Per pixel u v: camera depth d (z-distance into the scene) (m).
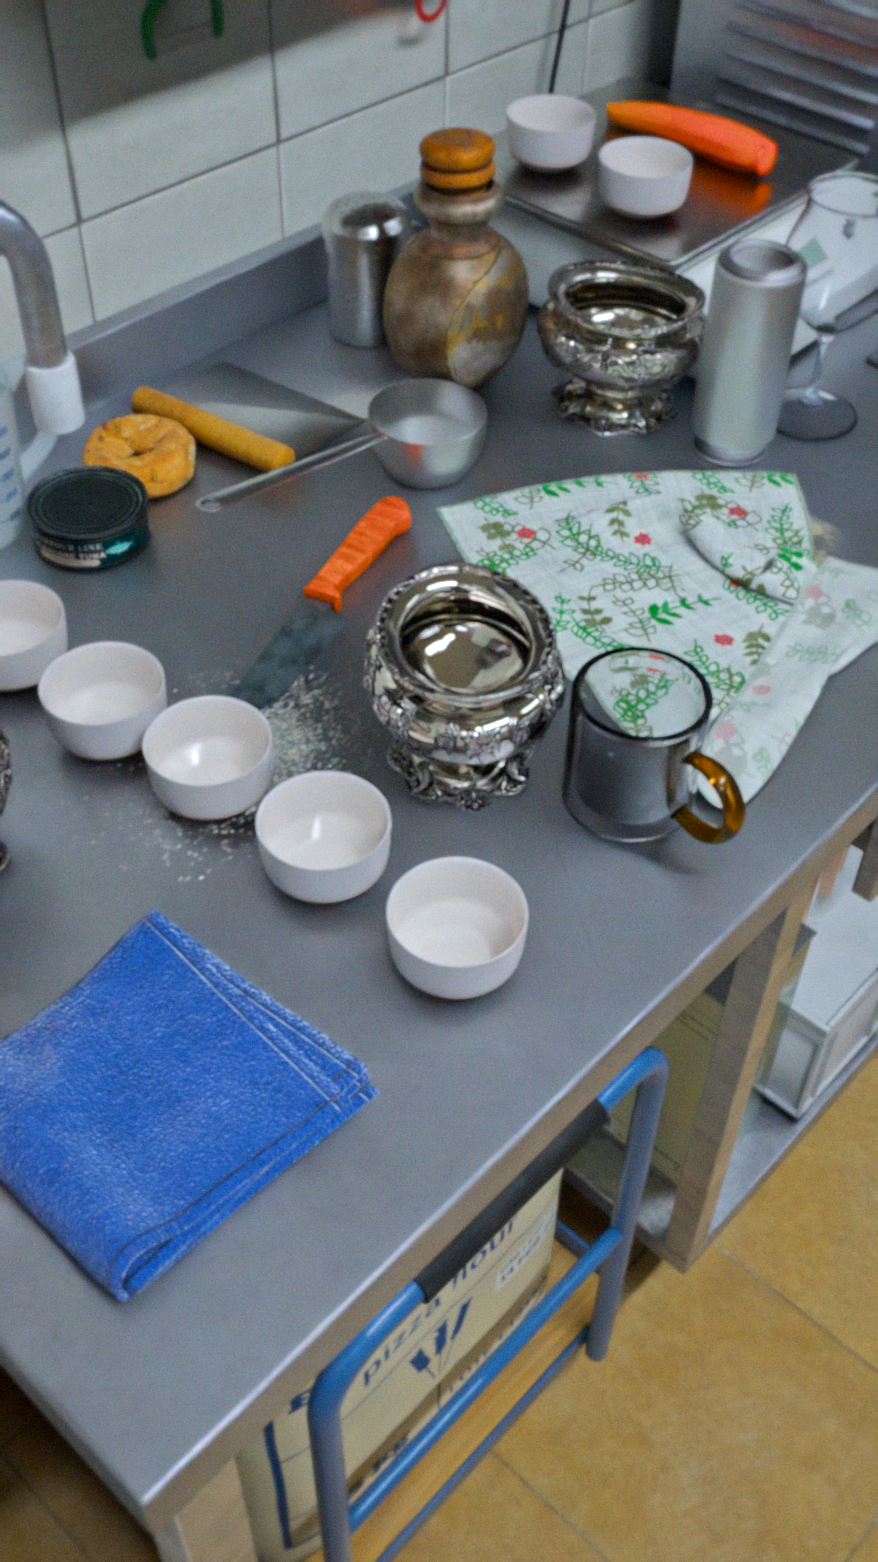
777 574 1.040
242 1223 0.716
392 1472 1.131
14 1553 1.427
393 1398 1.220
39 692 0.906
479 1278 1.230
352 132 1.295
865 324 1.322
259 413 1.193
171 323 1.217
